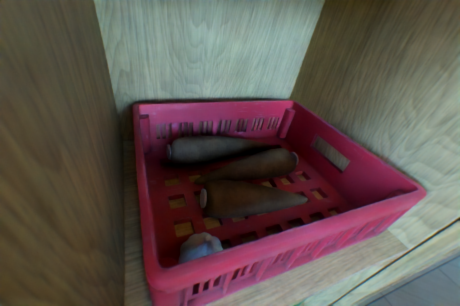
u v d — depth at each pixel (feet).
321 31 1.402
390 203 0.800
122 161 1.261
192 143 1.199
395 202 0.809
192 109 1.283
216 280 0.787
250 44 1.354
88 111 0.561
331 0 1.313
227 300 0.774
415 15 0.952
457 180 0.889
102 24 1.025
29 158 0.248
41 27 0.337
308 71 1.545
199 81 1.388
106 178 0.692
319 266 0.929
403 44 1.000
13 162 0.218
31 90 0.274
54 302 0.268
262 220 1.035
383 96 1.100
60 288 0.287
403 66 1.008
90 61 0.680
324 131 1.322
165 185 1.126
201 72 1.354
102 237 0.541
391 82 1.060
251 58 1.419
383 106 1.105
